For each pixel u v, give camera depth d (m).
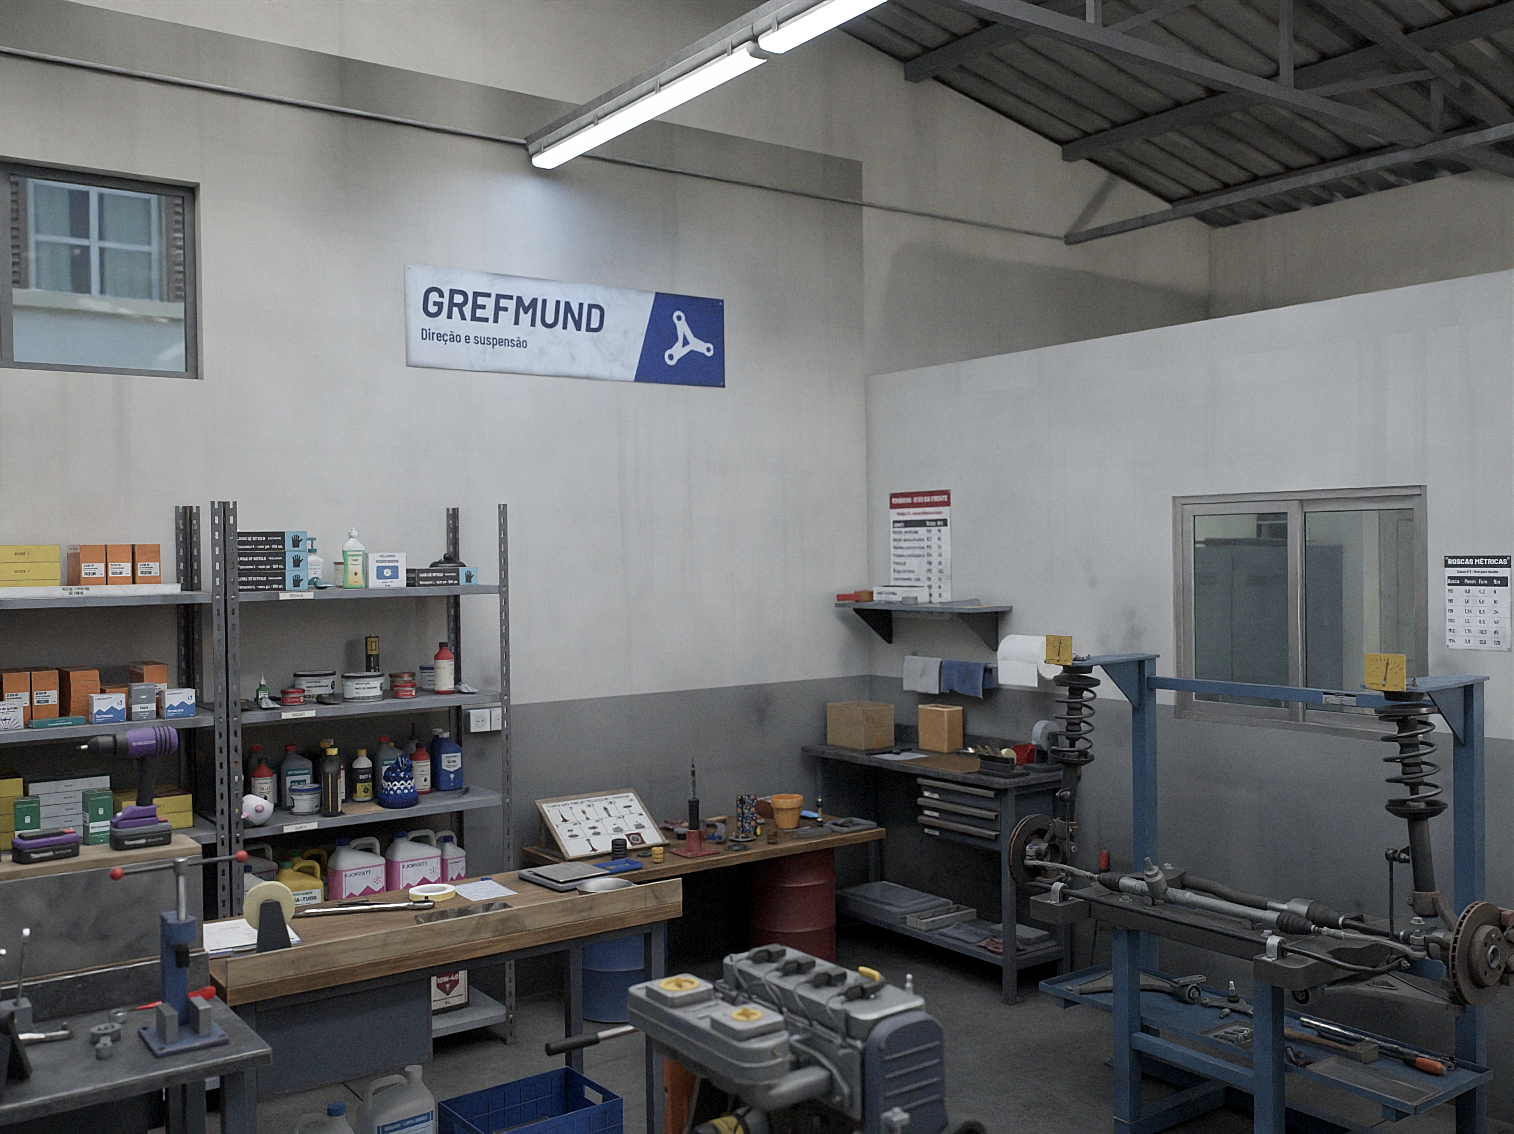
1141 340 5.366
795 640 6.465
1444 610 4.419
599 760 5.850
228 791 4.519
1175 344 5.238
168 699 4.434
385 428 5.294
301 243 5.103
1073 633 5.673
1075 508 5.652
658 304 6.012
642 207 5.967
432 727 5.409
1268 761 4.947
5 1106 2.315
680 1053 2.382
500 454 5.577
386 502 5.297
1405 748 3.595
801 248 6.480
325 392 5.157
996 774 5.475
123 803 4.457
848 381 6.651
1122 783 5.482
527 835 5.652
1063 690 5.722
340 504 5.192
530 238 5.653
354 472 5.223
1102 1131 4.267
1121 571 5.466
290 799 4.794
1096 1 4.677
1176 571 5.273
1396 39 5.770
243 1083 2.601
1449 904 4.423
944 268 7.022
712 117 6.181
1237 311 8.143
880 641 6.655
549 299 5.700
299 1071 3.107
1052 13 4.532
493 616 5.561
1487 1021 4.332
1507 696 4.264
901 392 6.499
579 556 5.791
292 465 5.086
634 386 5.946
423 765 5.145
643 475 5.974
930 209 6.964
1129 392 5.418
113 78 4.724
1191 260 8.207
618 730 5.904
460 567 5.064
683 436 6.095
